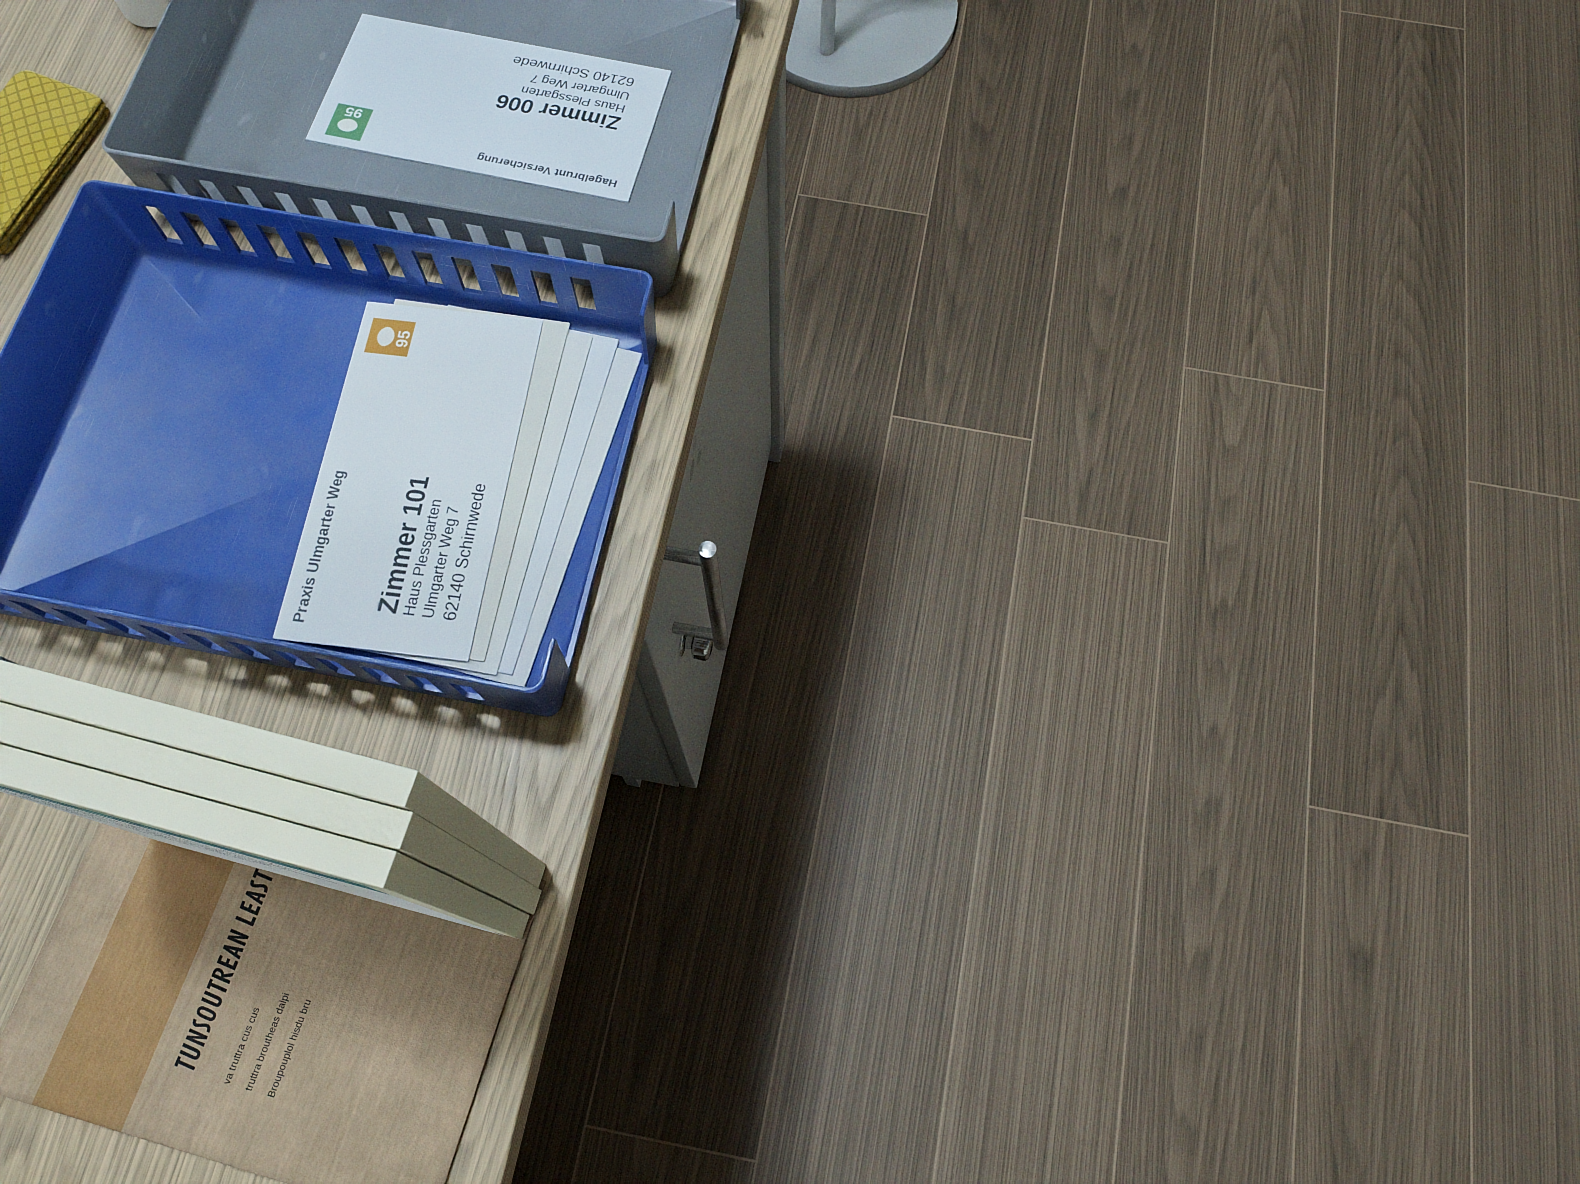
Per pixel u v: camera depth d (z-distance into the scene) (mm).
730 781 1395
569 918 632
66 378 714
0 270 759
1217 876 1362
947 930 1339
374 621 667
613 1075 1285
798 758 1405
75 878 626
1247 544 1503
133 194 707
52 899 626
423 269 761
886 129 1721
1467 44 1783
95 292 726
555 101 801
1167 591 1480
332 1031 601
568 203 775
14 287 755
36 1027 601
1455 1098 1283
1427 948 1336
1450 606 1476
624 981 1318
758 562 1490
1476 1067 1294
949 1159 1259
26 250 764
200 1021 602
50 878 630
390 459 702
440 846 443
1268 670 1446
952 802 1389
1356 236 1663
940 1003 1313
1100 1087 1284
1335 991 1320
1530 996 1319
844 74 1727
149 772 409
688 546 950
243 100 801
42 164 767
